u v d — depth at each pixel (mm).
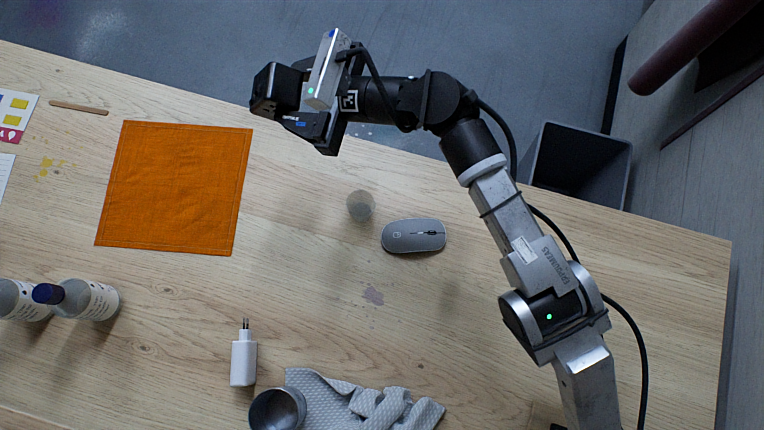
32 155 889
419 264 847
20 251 841
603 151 1520
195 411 776
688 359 811
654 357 811
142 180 878
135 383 786
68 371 789
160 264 839
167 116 914
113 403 777
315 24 2018
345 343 809
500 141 1890
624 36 2028
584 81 1967
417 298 831
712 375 805
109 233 851
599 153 1537
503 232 522
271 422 771
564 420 772
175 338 806
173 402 779
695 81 1262
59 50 1964
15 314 732
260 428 722
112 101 921
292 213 867
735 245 935
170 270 836
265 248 849
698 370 807
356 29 2015
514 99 1940
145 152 893
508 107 1930
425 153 1871
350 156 899
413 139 1886
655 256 858
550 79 1967
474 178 531
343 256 848
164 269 837
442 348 809
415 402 786
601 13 2057
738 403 816
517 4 2062
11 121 903
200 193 872
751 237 898
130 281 830
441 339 813
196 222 858
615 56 1986
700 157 1145
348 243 854
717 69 1177
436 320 821
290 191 878
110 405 777
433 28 2023
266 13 2028
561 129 1472
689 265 854
